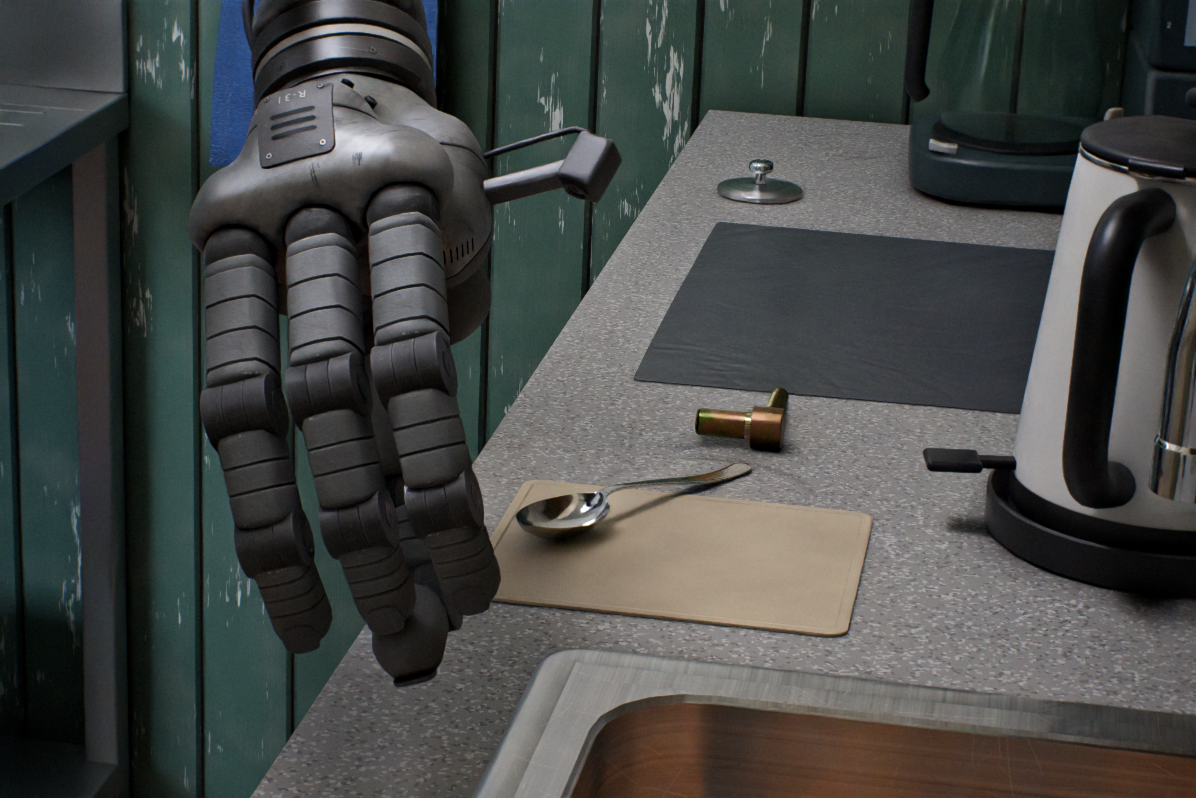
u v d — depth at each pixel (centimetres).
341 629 267.5
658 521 143.9
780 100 243.0
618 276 189.5
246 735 273.2
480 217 117.4
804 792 123.3
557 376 167.5
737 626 131.2
